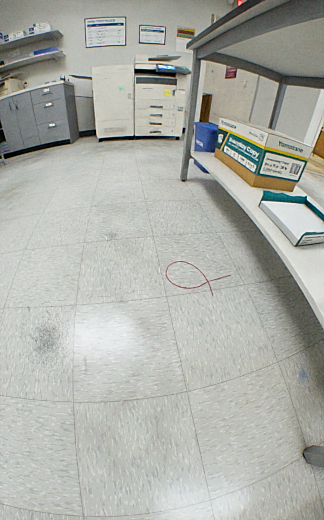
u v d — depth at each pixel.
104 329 0.518
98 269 0.669
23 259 0.685
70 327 0.512
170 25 1.339
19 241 0.760
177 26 1.352
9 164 1.741
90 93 1.992
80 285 0.618
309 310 0.566
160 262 0.704
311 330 0.510
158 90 1.637
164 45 1.575
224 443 0.309
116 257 0.713
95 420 0.344
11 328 0.480
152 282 0.642
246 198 0.653
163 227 0.848
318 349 0.459
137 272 0.668
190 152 1.049
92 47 1.458
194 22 1.305
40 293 0.582
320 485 0.179
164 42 1.532
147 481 0.248
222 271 0.686
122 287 0.622
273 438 0.300
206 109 3.939
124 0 0.999
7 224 0.856
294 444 0.277
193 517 0.182
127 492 0.226
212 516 0.180
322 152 3.919
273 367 0.439
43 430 0.302
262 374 0.428
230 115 3.103
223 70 2.738
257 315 0.561
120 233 0.809
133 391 0.405
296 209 0.592
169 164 1.453
